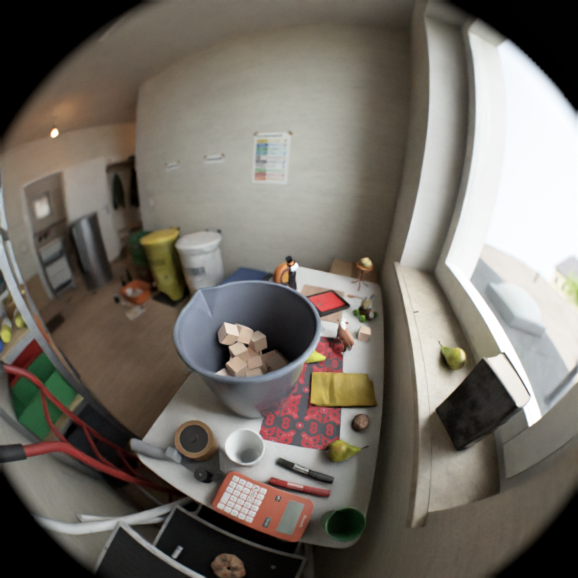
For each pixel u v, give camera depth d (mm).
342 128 1078
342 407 544
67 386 457
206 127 1272
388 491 334
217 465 377
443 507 171
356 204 1369
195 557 201
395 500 283
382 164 1146
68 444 180
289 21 500
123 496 514
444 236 800
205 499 299
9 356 177
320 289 1049
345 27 498
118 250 3009
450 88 379
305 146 1226
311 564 230
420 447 281
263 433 466
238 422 485
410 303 675
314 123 1106
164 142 1412
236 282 530
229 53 785
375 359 698
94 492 333
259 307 573
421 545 122
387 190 1238
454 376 414
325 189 1375
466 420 256
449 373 423
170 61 778
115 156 2255
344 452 389
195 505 578
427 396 374
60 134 899
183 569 101
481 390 238
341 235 1537
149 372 1321
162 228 2027
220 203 1672
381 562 155
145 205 1913
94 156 1823
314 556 444
